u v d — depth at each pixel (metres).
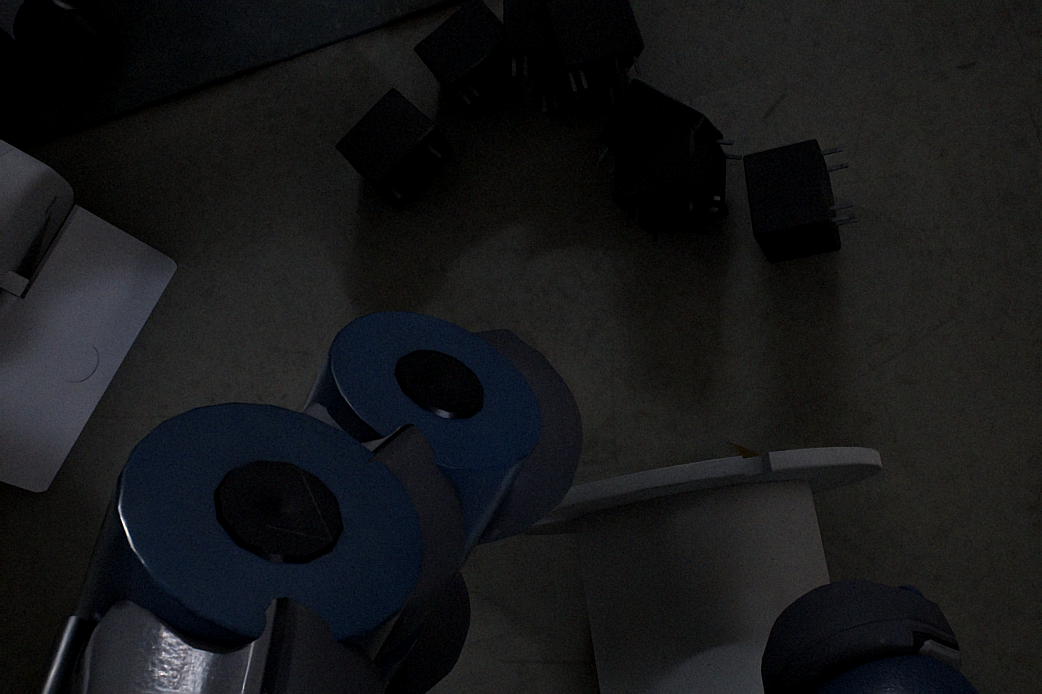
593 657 0.233
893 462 0.231
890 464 0.231
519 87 0.267
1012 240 0.237
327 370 0.100
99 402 0.268
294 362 0.261
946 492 0.228
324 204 0.269
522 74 0.262
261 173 0.274
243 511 0.081
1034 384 0.230
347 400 0.097
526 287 0.255
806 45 0.256
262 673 0.072
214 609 0.074
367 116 0.254
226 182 0.275
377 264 0.263
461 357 0.109
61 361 0.258
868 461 0.184
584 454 0.243
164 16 0.288
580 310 0.251
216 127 0.279
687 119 0.233
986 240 0.238
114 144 0.284
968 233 0.239
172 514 0.078
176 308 0.270
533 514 0.113
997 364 0.232
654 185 0.232
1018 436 0.228
